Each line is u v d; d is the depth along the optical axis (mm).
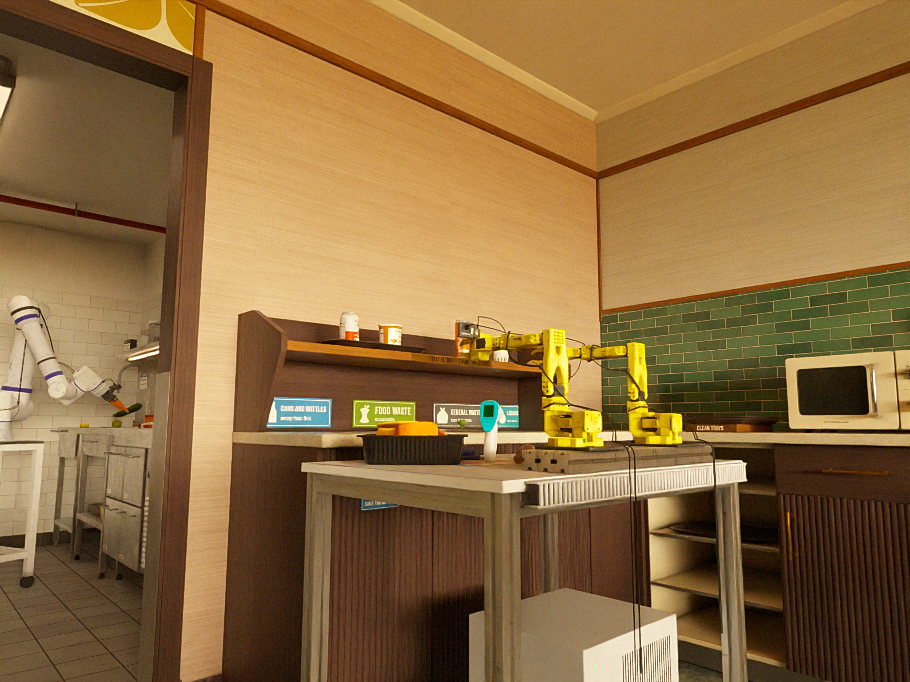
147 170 3901
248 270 2192
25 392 3848
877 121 2621
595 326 3536
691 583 2547
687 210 3231
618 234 3534
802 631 2130
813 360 2261
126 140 3490
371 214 2567
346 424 2375
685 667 2447
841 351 2640
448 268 2825
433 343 2698
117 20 1975
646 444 1478
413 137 2755
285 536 1769
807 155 2817
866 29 2681
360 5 2624
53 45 1928
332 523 1691
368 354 2105
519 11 2776
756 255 2949
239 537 1993
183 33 2112
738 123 3045
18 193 4296
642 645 1500
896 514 1961
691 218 3211
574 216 3496
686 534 2525
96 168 3873
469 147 2985
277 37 2331
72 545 4397
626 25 2871
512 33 2932
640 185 3454
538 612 1623
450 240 2849
